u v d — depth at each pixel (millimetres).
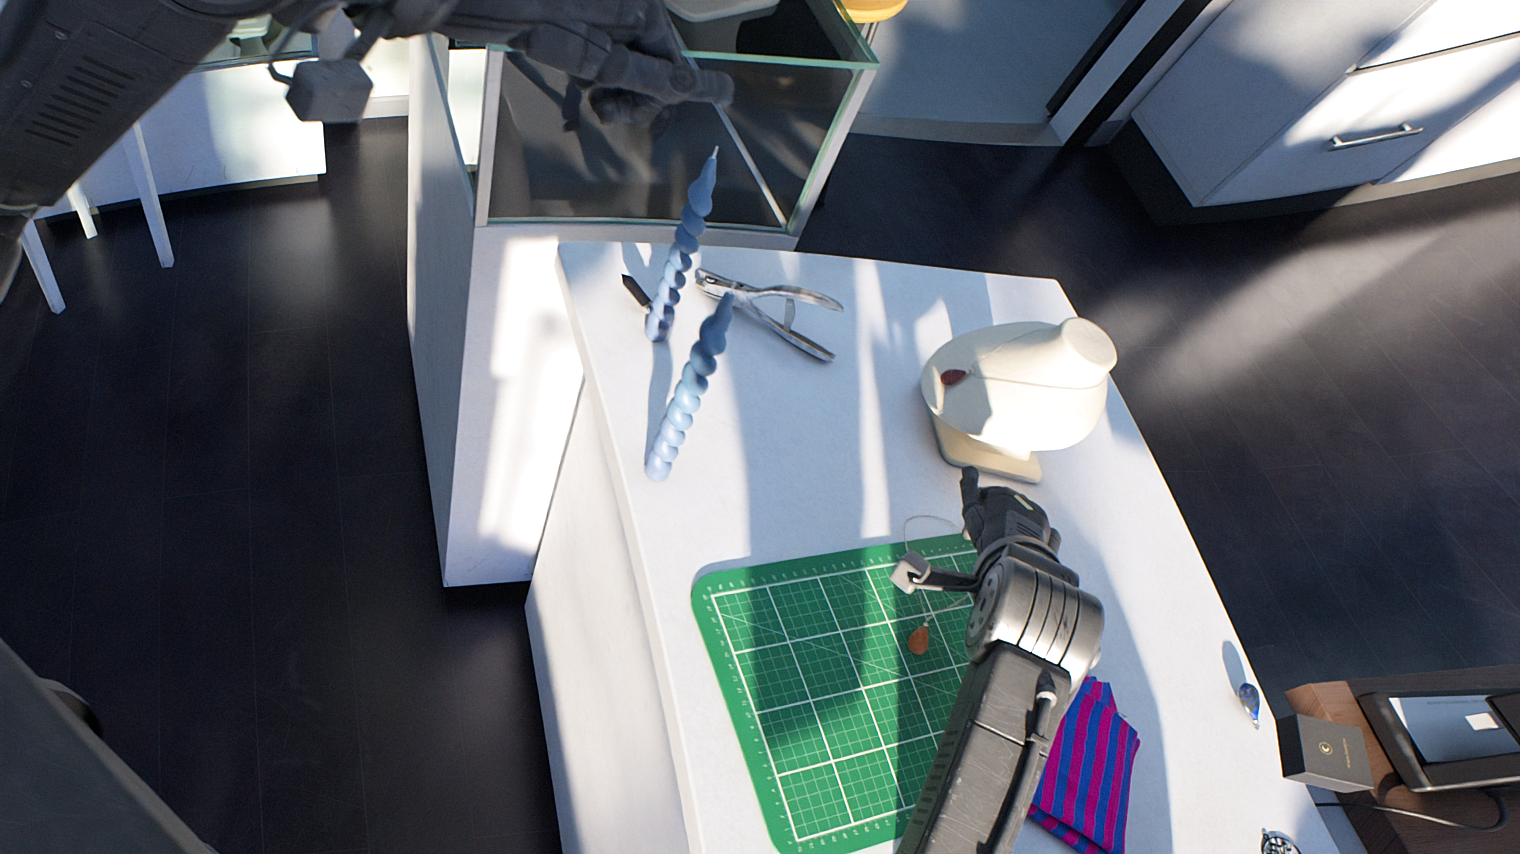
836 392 722
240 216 2007
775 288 697
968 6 2480
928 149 2194
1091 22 2443
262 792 1535
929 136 2214
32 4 242
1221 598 1681
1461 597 1682
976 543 523
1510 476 1793
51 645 1625
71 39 250
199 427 1781
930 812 433
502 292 906
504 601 1649
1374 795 784
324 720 1576
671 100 287
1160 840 589
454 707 1583
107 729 1572
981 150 2205
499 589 1657
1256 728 619
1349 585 1695
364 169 2067
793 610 647
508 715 1579
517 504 1344
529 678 1601
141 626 1636
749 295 722
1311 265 2048
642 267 767
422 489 1727
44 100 282
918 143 2202
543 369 1040
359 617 1639
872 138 2198
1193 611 658
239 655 1616
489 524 1395
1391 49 1703
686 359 728
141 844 161
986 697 412
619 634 976
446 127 890
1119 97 2102
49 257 1981
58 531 1705
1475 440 1832
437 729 1571
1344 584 1696
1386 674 1616
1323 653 1634
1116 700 628
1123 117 2158
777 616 645
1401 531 1745
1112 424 727
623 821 1033
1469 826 754
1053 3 2482
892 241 2029
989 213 2100
